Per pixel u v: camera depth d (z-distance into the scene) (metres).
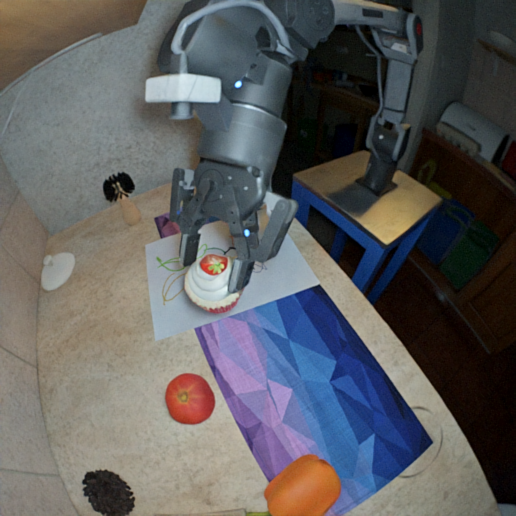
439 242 1.222
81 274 0.417
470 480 0.155
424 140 1.000
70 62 0.265
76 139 0.405
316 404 0.275
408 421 0.246
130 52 0.328
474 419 0.798
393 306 1.281
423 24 0.496
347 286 0.386
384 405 0.265
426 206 0.511
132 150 0.505
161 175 0.597
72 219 0.535
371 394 0.277
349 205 0.507
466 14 0.355
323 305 0.364
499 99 0.645
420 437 0.229
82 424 0.246
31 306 0.343
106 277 0.410
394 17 0.174
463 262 1.094
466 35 0.489
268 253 0.203
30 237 0.404
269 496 0.170
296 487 0.164
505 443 0.604
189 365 0.314
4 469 0.077
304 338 0.333
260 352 0.323
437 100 0.832
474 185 1.119
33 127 0.314
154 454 0.235
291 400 0.281
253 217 0.228
